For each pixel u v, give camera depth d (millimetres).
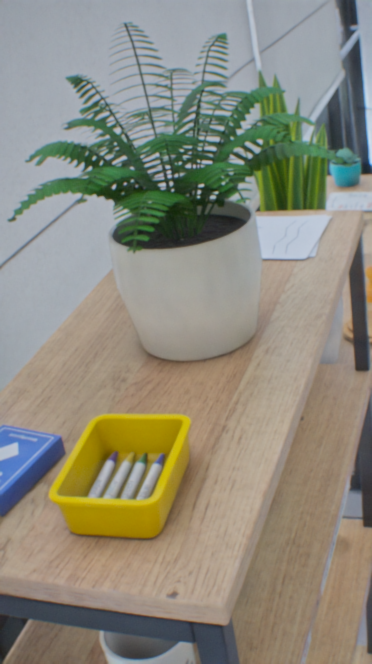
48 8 1012
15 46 941
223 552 584
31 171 987
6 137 931
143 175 721
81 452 659
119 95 1225
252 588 889
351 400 1191
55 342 926
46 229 1021
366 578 1290
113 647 761
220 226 847
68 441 743
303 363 804
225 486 652
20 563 603
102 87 1169
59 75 1046
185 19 1496
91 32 1130
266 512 641
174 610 555
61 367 871
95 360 874
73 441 742
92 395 810
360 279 1190
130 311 841
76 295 1100
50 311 1034
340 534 1393
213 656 566
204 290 789
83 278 1119
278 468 677
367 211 2056
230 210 880
